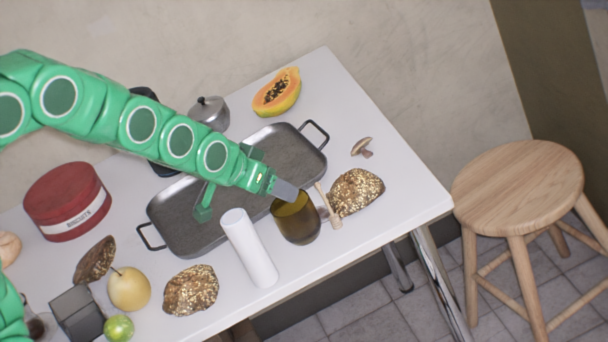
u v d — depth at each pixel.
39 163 2.429
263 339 2.877
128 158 2.418
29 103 1.321
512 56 2.605
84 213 2.226
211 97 2.342
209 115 2.297
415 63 2.585
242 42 2.425
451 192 2.345
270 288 1.875
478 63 2.638
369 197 1.933
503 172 2.334
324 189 2.038
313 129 2.214
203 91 2.458
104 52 2.342
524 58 2.520
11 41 2.270
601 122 2.235
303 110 2.287
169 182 2.272
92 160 2.464
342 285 2.863
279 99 2.267
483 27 2.590
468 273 2.496
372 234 1.880
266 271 1.857
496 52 2.637
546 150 2.332
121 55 2.357
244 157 1.672
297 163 2.135
